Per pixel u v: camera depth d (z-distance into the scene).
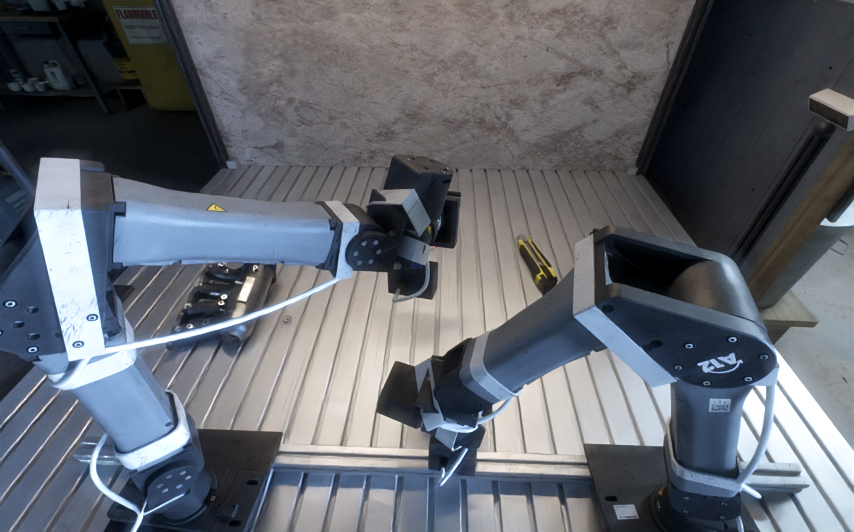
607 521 0.494
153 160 3.317
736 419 0.321
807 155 0.647
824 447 0.611
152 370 0.718
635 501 0.511
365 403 0.666
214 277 0.841
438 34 1.050
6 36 4.165
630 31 1.028
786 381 0.696
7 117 4.075
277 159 1.312
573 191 1.194
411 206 0.422
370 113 1.198
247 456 0.565
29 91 4.063
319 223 0.376
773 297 1.648
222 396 0.677
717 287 0.274
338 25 1.045
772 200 0.711
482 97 1.153
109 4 3.486
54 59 4.286
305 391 0.684
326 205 0.411
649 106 1.152
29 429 0.638
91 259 0.264
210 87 1.165
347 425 0.649
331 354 0.742
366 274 0.912
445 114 1.191
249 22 1.049
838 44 1.023
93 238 0.258
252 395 0.678
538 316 0.336
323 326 0.810
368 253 0.417
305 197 1.172
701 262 0.296
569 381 0.697
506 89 1.136
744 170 1.338
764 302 1.669
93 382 0.329
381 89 1.150
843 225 1.366
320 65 1.113
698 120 1.608
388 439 0.619
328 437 0.622
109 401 0.348
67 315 0.271
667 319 0.253
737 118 1.383
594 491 0.570
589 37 1.041
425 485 0.568
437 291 0.886
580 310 0.272
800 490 0.552
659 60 1.070
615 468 0.551
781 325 1.671
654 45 1.047
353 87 1.149
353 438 0.621
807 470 0.589
